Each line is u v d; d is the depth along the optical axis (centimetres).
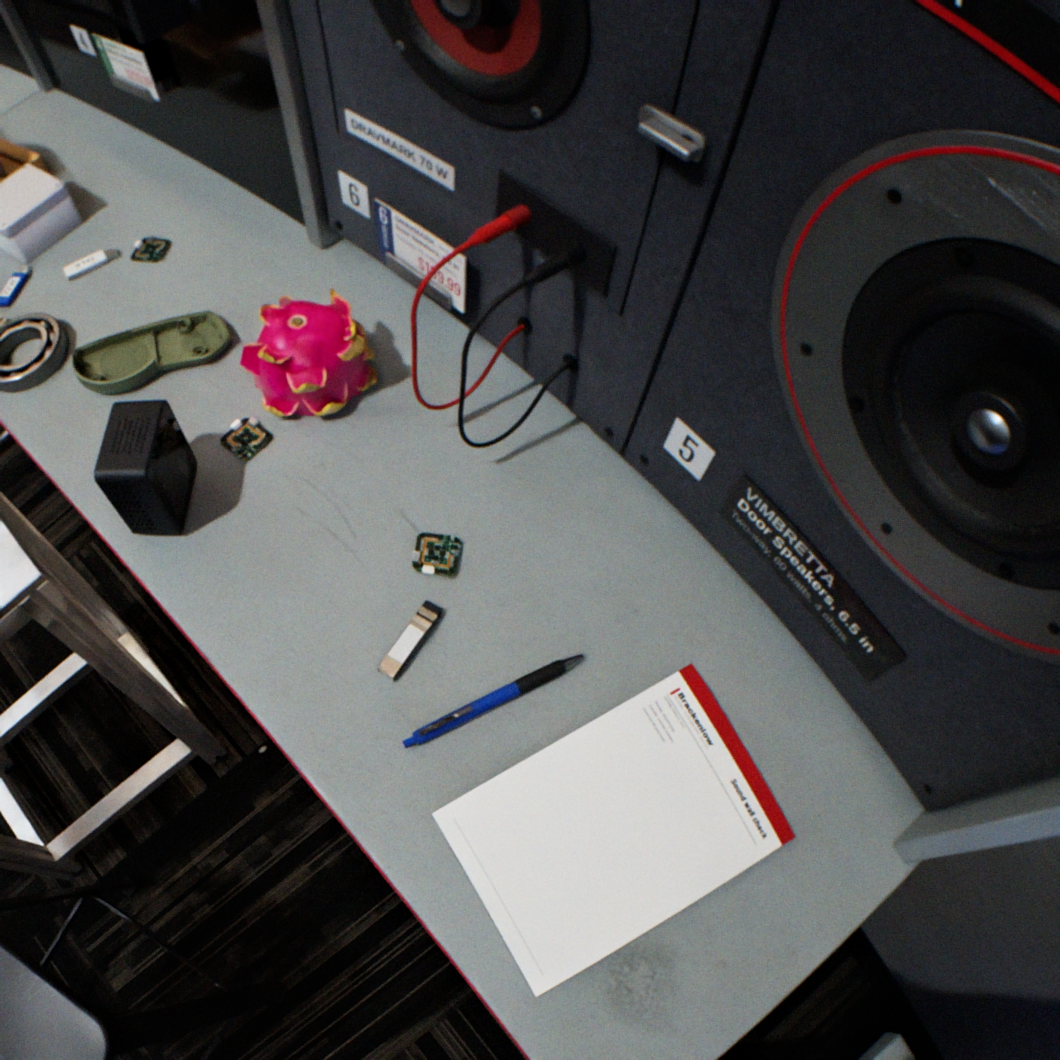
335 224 53.6
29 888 154.4
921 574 32.0
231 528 56.4
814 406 30.8
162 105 54.6
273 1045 143.8
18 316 62.0
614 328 39.4
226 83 45.2
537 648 51.9
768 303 28.3
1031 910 71.4
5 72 67.6
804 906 47.4
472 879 50.9
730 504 42.8
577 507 51.9
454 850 51.2
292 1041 143.2
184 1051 146.6
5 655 159.1
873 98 15.2
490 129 32.5
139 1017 90.5
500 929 50.4
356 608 54.3
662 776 49.0
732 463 39.9
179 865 149.1
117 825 151.9
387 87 34.8
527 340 47.6
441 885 52.0
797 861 47.7
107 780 152.9
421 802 52.6
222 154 55.9
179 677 151.7
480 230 36.4
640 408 44.2
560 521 52.1
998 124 12.1
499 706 52.1
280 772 146.9
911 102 14.1
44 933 153.2
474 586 52.9
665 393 40.3
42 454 60.0
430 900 52.1
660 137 23.7
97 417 59.3
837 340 26.3
